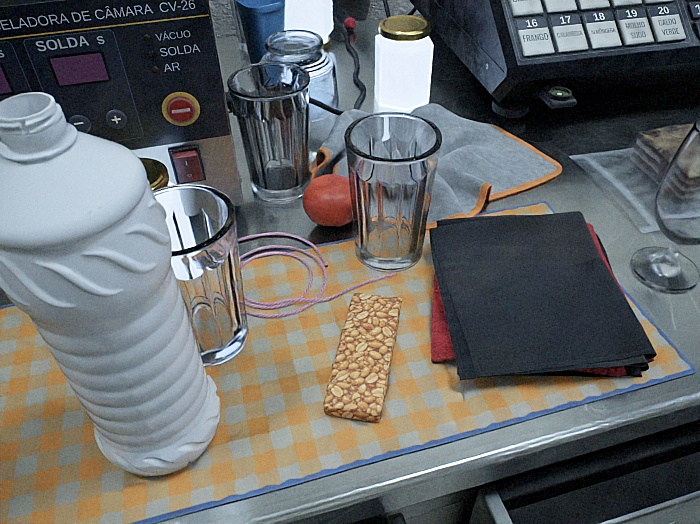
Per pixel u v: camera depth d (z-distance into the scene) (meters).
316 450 0.405
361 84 0.814
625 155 0.681
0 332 0.489
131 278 0.276
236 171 0.558
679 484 0.468
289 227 0.590
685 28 0.691
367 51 0.914
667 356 0.461
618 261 0.546
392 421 0.421
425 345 0.473
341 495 0.382
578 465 0.457
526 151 0.684
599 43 0.667
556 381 0.445
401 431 0.415
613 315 0.459
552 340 0.445
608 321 0.456
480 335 0.450
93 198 0.251
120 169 0.266
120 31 0.445
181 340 0.337
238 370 0.456
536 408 0.428
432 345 0.465
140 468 0.372
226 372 0.455
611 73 0.687
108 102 0.479
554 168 0.658
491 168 0.641
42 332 0.296
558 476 0.451
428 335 0.481
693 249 0.557
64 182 0.247
